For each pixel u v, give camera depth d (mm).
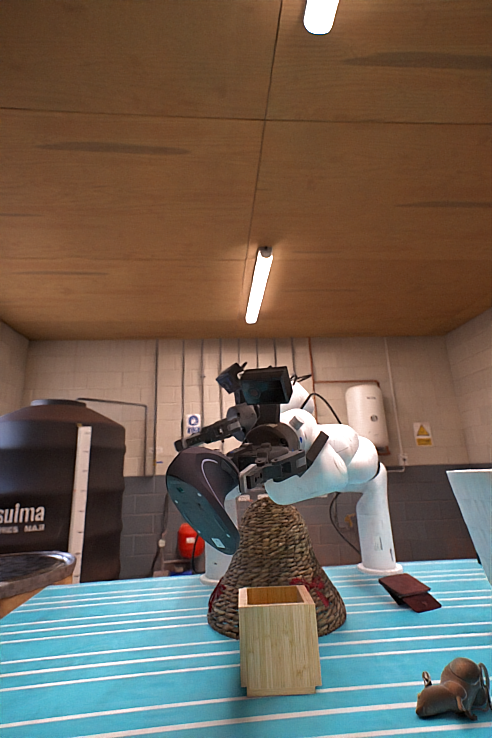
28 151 1954
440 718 475
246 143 1946
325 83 1670
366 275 3314
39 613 900
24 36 1466
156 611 870
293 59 1570
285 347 4737
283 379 526
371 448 940
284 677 534
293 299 3716
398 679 560
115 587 1074
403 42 1532
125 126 1831
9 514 2851
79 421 3183
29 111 1749
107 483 3282
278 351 4716
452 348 4781
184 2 1376
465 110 1831
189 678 582
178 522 4119
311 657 540
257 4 1390
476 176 2244
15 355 4225
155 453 4212
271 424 542
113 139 1898
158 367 4555
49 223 2493
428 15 1450
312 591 749
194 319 4101
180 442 731
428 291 3671
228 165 2077
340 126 1876
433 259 3108
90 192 2237
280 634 547
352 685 548
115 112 1762
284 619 552
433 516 4326
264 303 3778
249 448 504
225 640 705
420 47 1553
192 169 2095
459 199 2427
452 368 4788
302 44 1519
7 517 2846
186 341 4665
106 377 4479
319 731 457
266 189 2262
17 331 4250
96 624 812
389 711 490
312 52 1549
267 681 533
